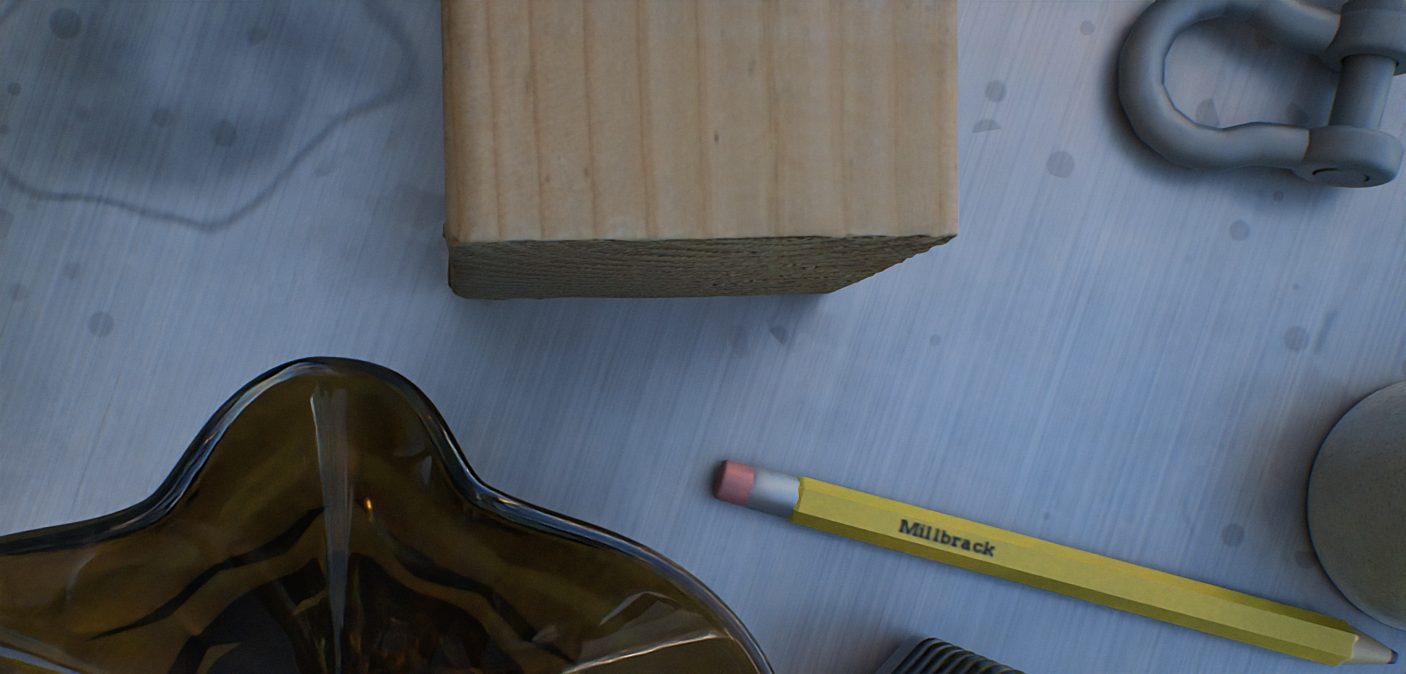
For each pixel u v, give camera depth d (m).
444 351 0.340
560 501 0.343
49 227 0.333
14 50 0.333
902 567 0.349
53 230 0.333
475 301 0.341
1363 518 0.334
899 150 0.259
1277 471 0.357
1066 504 0.353
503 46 0.253
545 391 0.342
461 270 0.288
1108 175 0.353
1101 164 0.353
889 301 0.349
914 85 0.259
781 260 0.284
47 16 0.333
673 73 0.255
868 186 0.258
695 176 0.255
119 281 0.334
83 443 0.334
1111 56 0.353
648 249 0.266
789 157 0.256
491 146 0.253
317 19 0.338
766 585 0.347
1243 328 0.356
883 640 0.349
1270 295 0.357
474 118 0.253
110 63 0.334
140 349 0.335
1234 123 0.356
